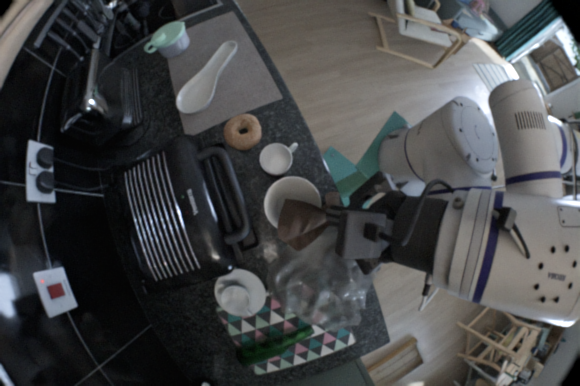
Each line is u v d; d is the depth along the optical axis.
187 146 0.375
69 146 0.355
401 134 0.466
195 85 0.482
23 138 0.182
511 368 0.539
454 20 0.996
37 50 0.151
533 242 0.061
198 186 0.370
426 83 1.443
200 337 0.452
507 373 0.497
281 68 1.443
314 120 1.416
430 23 0.921
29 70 0.150
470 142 0.256
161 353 0.415
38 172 0.231
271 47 1.458
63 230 0.288
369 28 1.480
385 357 1.295
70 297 0.235
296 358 0.446
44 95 0.238
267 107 0.485
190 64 0.494
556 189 0.078
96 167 0.467
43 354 0.096
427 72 1.451
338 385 0.403
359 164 0.541
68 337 0.181
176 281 0.357
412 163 0.413
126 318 0.374
